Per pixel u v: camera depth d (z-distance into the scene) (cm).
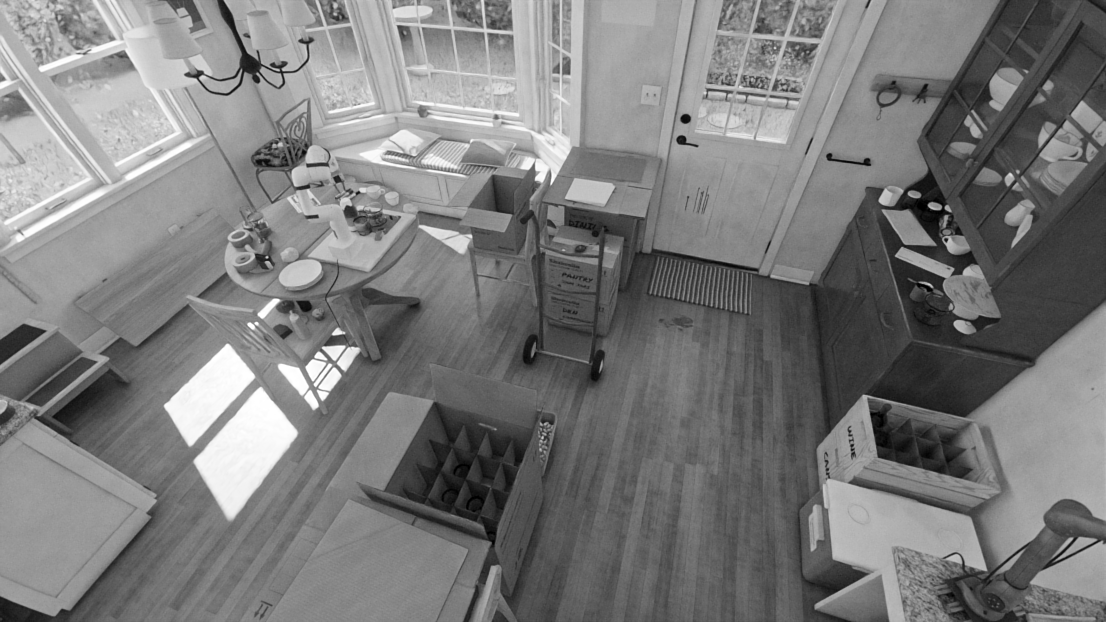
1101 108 144.2
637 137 305.8
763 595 204.0
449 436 212.6
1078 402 164.1
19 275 258.3
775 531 222.6
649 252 366.9
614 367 291.6
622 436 258.6
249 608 127.9
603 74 284.1
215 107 343.0
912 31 226.1
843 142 269.9
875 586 166.6
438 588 130.7
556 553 216.8
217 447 255.1
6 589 172.2
